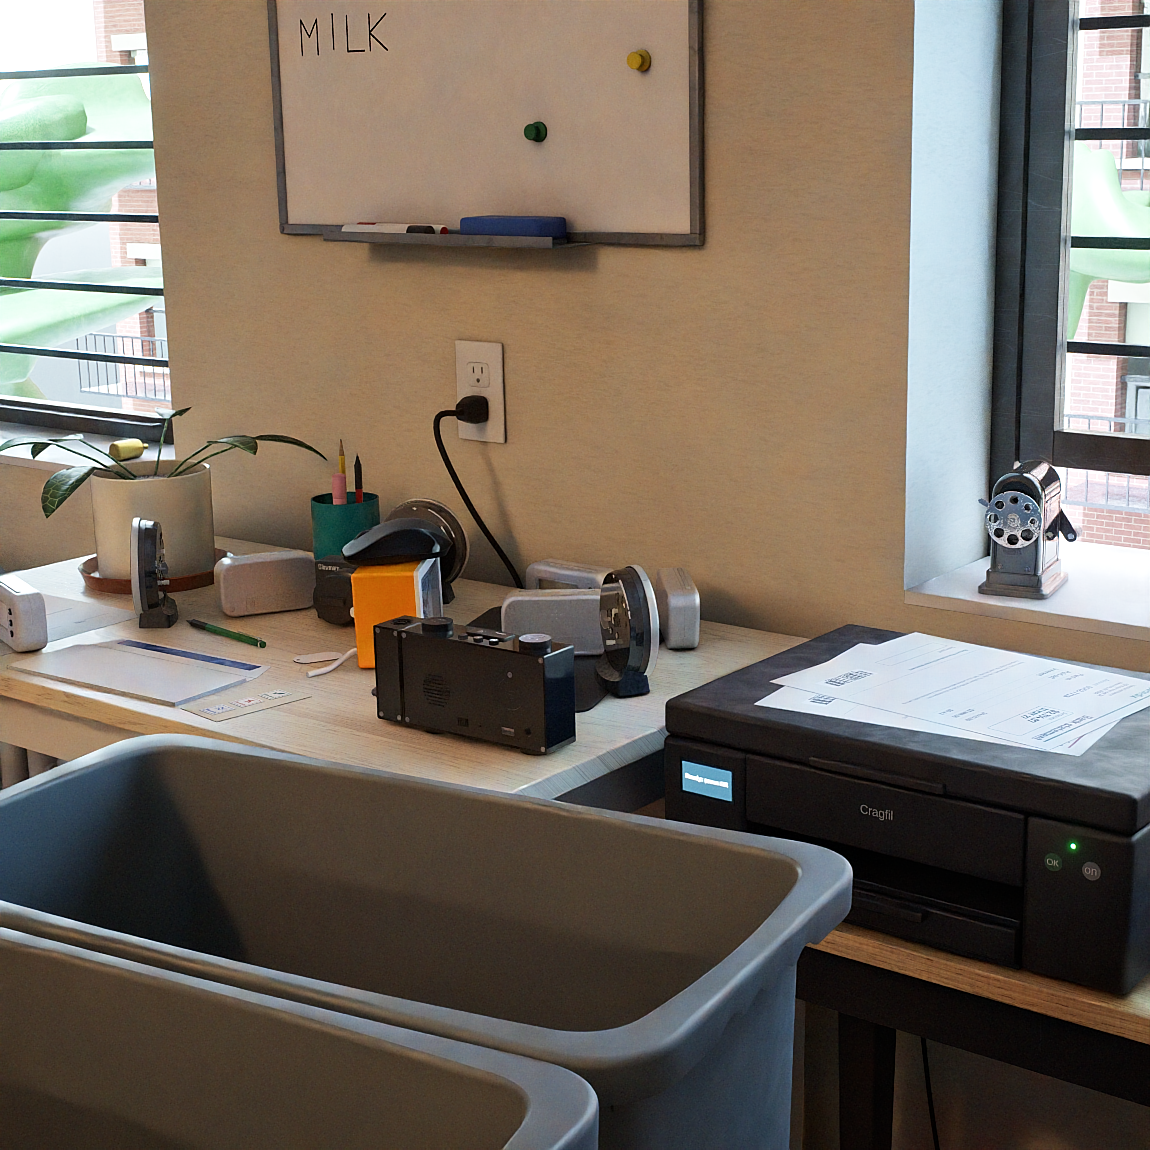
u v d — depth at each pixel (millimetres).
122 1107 933
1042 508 1859
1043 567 1881
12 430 3039
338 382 2355
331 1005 883
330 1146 867
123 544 2219
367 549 1885
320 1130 868
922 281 1864
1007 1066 1946
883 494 1908
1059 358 1972
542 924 1137
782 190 1913
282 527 2469
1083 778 1425
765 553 2010
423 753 1640
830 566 1963
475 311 2195
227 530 2538
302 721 1735
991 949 1477
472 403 2186
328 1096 862
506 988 1160
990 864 1468
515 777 1576
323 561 2072
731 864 1059
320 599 2036
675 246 2006
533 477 2189
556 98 2058
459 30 2122
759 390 1975
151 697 1804
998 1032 1524
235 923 1252
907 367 1864
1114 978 1421
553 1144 752
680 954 1089
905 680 1675
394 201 2232
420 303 2245
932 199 1859
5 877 1153
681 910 1083
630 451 2095
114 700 1810
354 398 2343
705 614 2074
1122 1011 1411
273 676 1877
